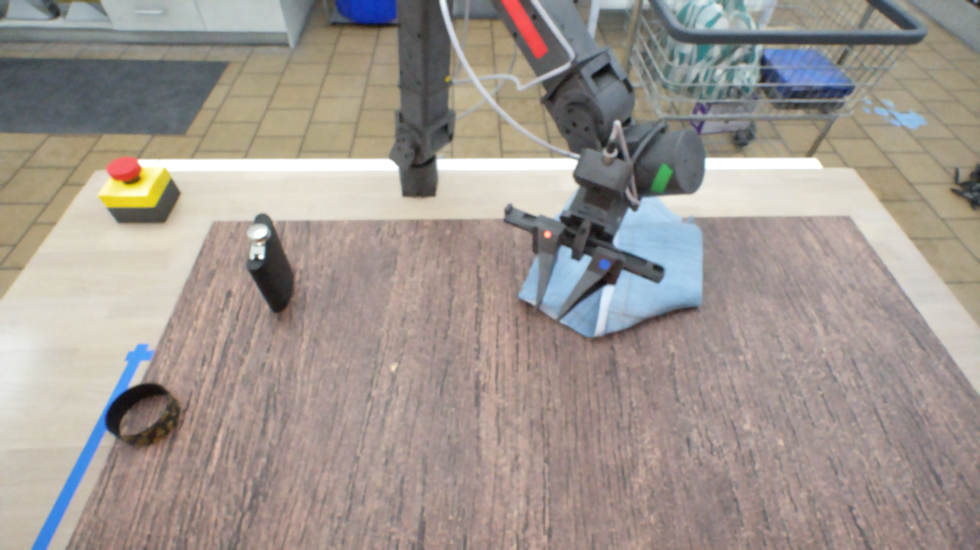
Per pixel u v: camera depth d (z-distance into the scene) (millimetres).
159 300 643
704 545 477
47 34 2478
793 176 847
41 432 529
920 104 2374
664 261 678
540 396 570
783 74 1541
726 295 673
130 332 611
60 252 689
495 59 2526
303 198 774
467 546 470
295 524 477
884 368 608
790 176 846
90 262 680
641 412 561
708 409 566
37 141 1988
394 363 592
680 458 529
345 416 548
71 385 564
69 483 497
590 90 466
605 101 474
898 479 522
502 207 775
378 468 513
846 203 806
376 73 2403
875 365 610
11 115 2075
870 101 2375
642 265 493
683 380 589
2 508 481
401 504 492
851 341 632
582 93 471
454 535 476
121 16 2362
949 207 1901
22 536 466
